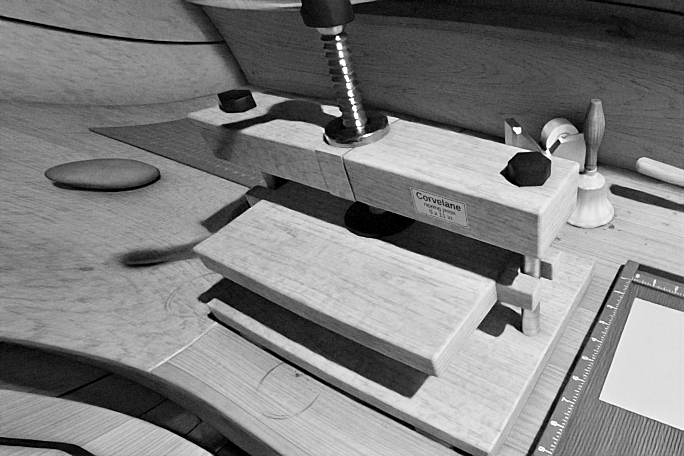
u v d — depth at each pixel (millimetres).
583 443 364
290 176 359
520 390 370
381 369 383
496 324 421
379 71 790
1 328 457
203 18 894
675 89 587
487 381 376
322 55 822
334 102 884
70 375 922
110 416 553
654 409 387
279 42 849
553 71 647
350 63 296
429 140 329
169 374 411
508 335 412
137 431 536
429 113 806
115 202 615
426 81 760
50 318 464
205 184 661
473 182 289
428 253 362
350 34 759
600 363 421
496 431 344
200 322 459
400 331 303
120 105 833
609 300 475
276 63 894
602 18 655
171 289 494
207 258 361
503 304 440
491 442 337
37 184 629
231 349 435
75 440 537
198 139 764
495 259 358
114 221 584
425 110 806
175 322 458
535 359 393
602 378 409
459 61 705
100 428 543
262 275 340
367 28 735
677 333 449
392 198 319
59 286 496
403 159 309
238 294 443
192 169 693
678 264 541
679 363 422
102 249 542
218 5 244
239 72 960
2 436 550
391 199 321
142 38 844
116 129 760
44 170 655
